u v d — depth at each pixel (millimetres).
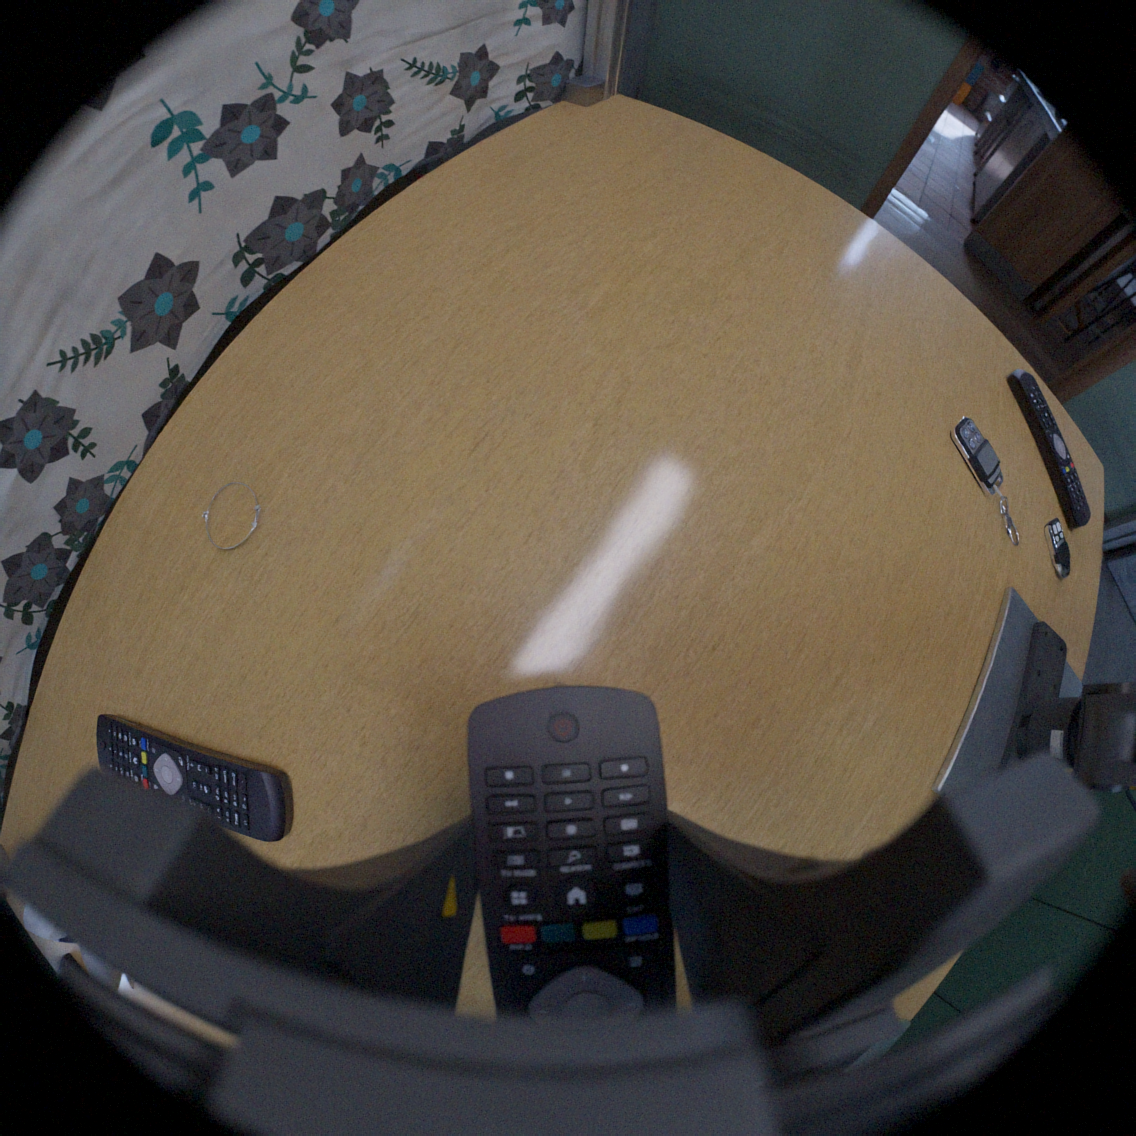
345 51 201
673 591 307
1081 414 1018
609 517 315
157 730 267
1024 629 304
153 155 152
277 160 241
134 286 212
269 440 316
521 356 336
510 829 113
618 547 311
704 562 312
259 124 199
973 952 552
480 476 317
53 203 110
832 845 276
